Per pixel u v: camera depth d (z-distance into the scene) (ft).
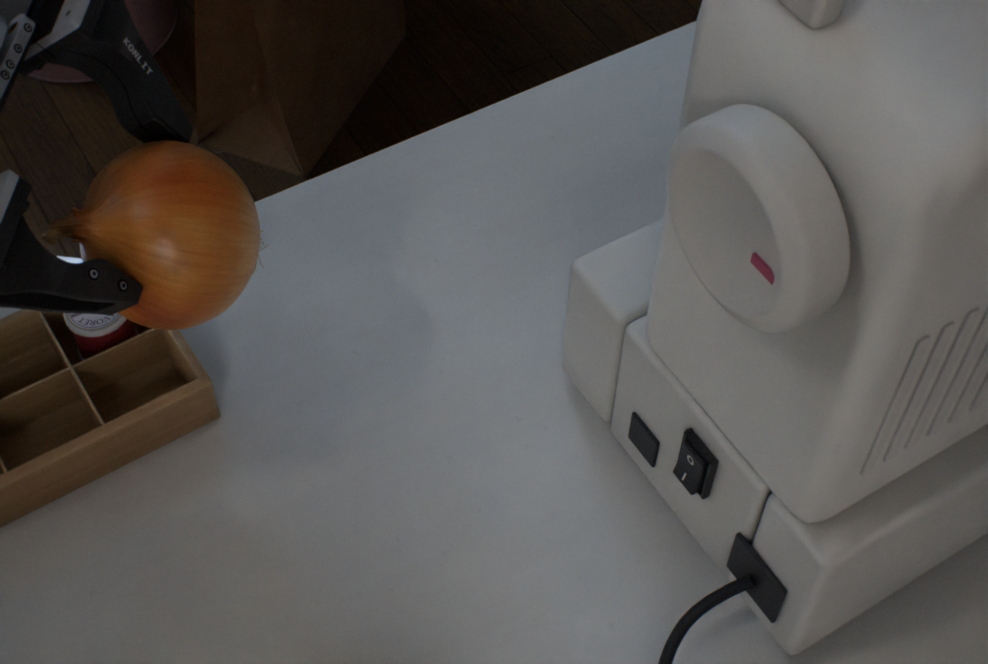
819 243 1.276
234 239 1.789
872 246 1.296
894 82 1.236
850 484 1.606
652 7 6.580
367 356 2.181
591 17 6.522
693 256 1.446
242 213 1.807
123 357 2.094
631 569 1.951
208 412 2.072
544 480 2.042
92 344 2.079
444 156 2.472
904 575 1.863
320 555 1.954
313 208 2.383
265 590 1.917
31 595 1.904
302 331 2.210
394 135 5.978
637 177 2.450
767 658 1.870
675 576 1.946
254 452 2.062
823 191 1.275
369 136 5.971
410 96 6.140
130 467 2.040
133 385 2.119
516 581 1.935
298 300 2.251
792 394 1.542
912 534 1.732
